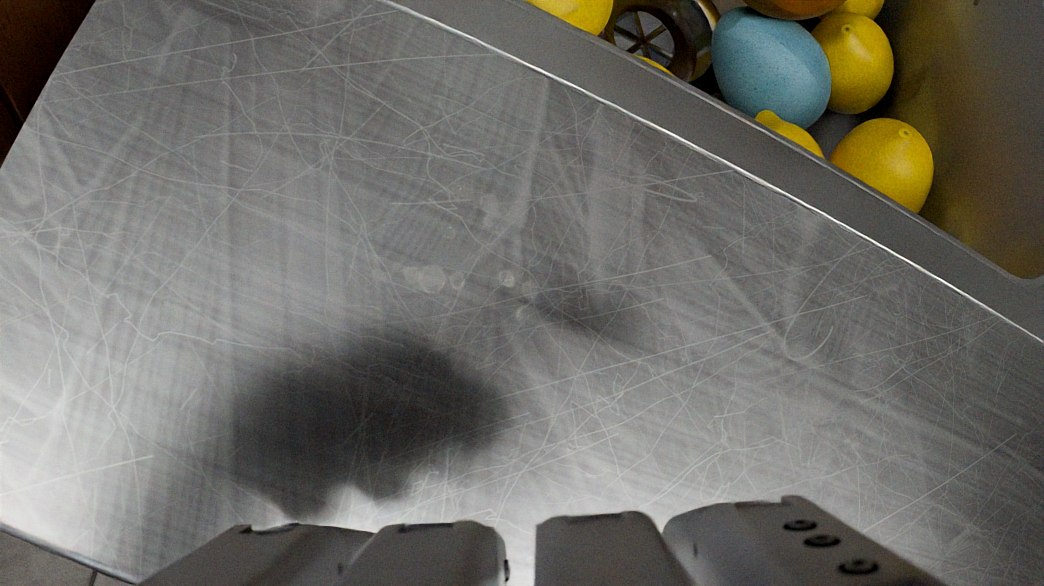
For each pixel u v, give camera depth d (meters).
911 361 0.228
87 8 0.274
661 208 0.206
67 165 0.154
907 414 0.223
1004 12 0.346
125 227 0.156
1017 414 0.244
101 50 0.162
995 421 0.238
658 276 0.201
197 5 0.173
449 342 0.177
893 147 0.335
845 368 0.217
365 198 0.177
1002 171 0.320
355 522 0.160
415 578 0.068
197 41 0.171
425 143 0.186
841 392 0.215
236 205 0.166
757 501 0.100
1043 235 0.285
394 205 0.180
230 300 0.161
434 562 0.074
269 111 0.174
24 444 0.139
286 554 0.079
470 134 0.191
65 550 0.137
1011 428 0.241
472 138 0.191
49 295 0.147
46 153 0.153
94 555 0.139
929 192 0.366
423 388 0.172
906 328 0.230
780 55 0.363
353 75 0.183
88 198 0.155
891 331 0.227
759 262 0.214
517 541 0.171
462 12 0.196
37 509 0.137
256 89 0.174
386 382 0.170
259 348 0.161
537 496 0.176
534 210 0.192
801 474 0.203
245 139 0.170
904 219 0.238
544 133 0.198
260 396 0.159
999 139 0.328
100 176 0.157
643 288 0.198
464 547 0.079
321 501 0.159
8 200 0.148
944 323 0.238
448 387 0.174
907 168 0.334
